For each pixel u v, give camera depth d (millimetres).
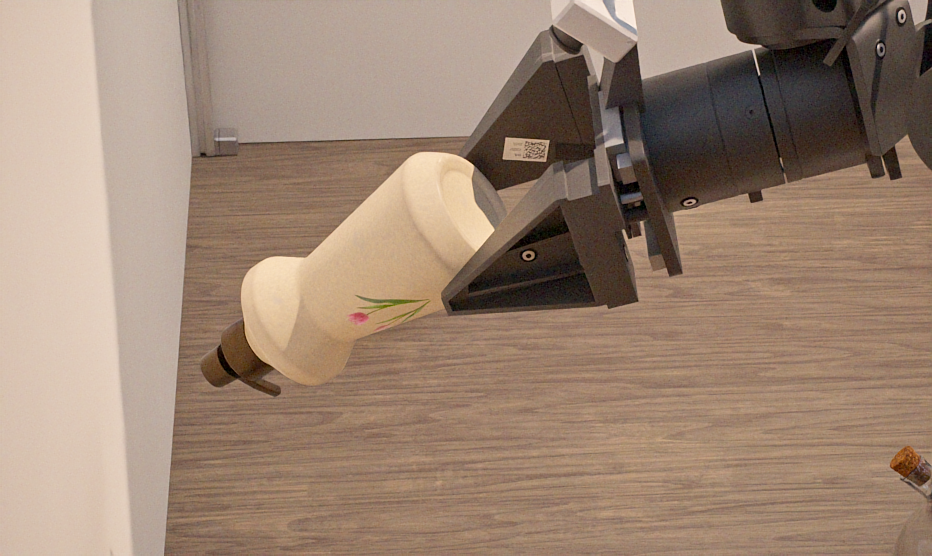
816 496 1297
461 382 1386
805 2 776
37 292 751
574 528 1269
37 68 772
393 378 1389
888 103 787
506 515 1278
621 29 776
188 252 1507
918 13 1600
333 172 1599
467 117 1632
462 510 1281
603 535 1265
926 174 1607
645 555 1251
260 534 1261
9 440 677
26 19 749
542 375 1393
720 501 1292
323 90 1604
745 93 802
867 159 819
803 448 1335
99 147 968
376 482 1302
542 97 866
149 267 1208
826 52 800
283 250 1511
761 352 1418
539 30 1582
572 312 1453
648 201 794
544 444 1334
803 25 780
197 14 1526
